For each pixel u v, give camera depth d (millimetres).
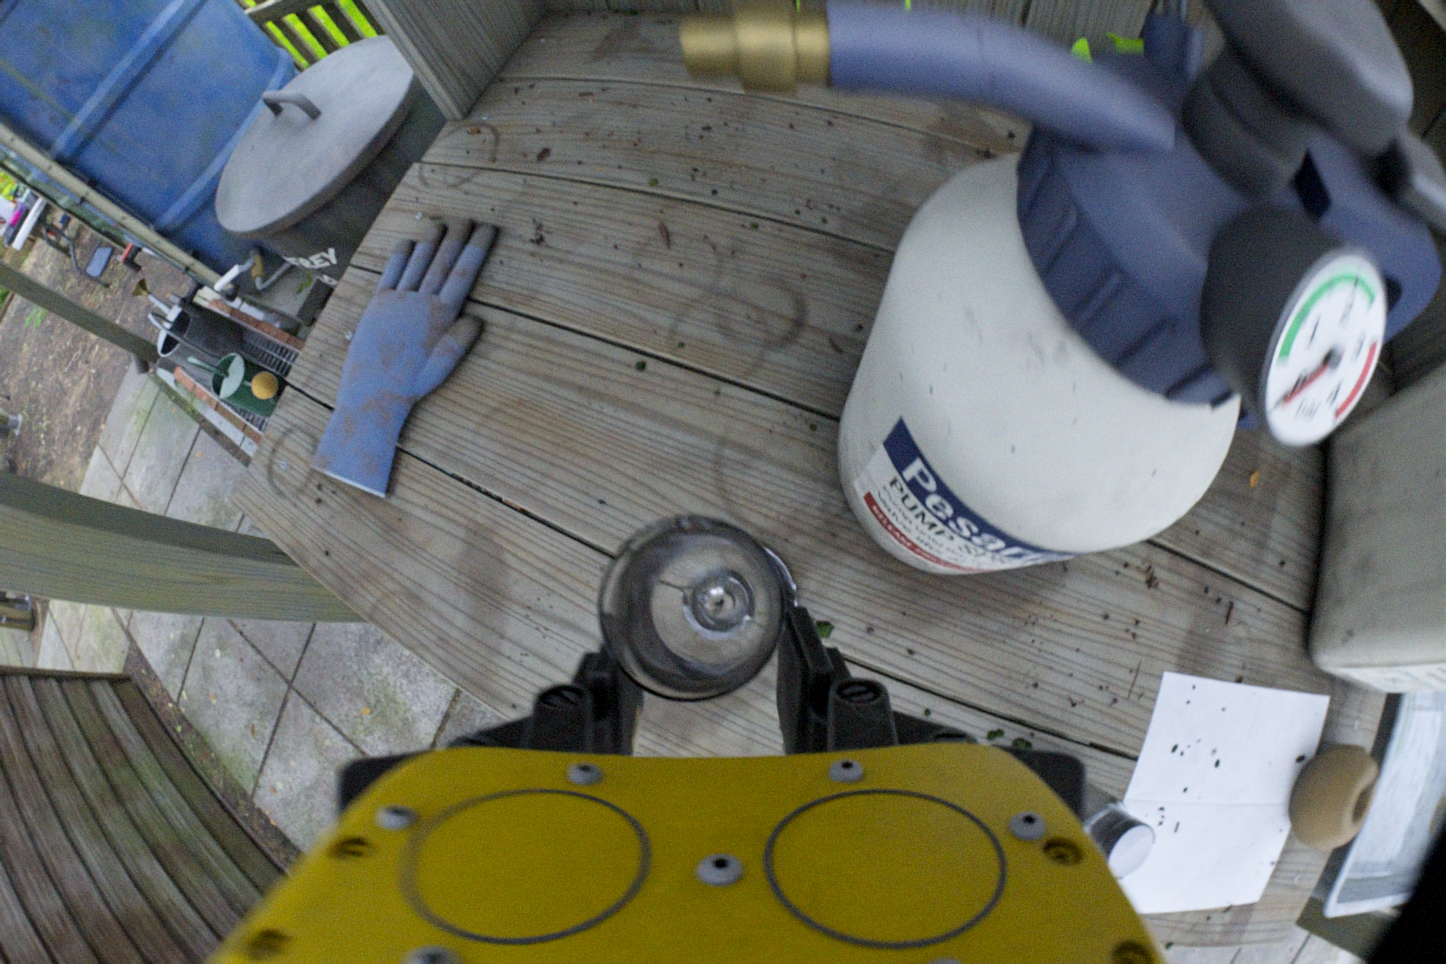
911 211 325
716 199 373
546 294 390
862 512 256
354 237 709
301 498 404
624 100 436
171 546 405
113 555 350
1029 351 106
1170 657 185
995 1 286
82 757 999
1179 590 195
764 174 368
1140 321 71
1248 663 155
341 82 649
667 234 376
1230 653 165
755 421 316
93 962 440
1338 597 109
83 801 855
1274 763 116
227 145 868
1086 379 95
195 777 1280
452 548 349
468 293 414
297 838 1160
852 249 330
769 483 302
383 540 368
